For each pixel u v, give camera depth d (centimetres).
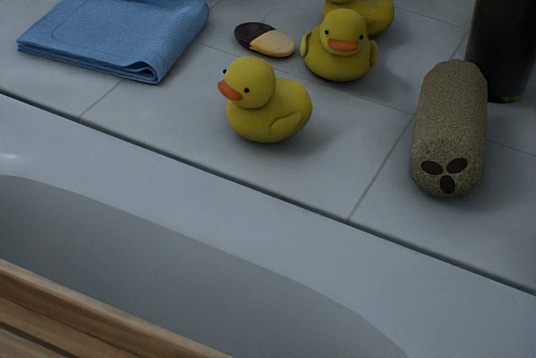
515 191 77.7
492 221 74.2
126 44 88.3
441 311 65.4
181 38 88.9
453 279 68.2
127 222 71.4
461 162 72.3
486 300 66.8
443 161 72.7
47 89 82.6
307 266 67.8
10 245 75.7
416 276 68.1
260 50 90.8
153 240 70.8
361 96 87.2
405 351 62.8
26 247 75.5
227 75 75.8
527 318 65.7
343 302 65.8
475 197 76.5
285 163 77.5
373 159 79.3
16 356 55.5
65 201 72.9
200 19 92.8
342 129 82.4
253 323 69.6
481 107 78.1
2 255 76.3
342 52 84.6
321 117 83.6
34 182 73.3
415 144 74.3
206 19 94.1
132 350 56.3
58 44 86.9
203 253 69.5
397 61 93.2
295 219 71.8
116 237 72.1
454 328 64.2
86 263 74.2
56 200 73.0
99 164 74.8
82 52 86.0
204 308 71.1
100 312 55.8
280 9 99.5
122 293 74.0
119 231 71.8
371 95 87.5
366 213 73.3
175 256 70.5
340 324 65.8
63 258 74.9
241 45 92.5
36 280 57.3
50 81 83.7
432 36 98.3
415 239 71.4
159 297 72.5
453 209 74.9
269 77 75.3
